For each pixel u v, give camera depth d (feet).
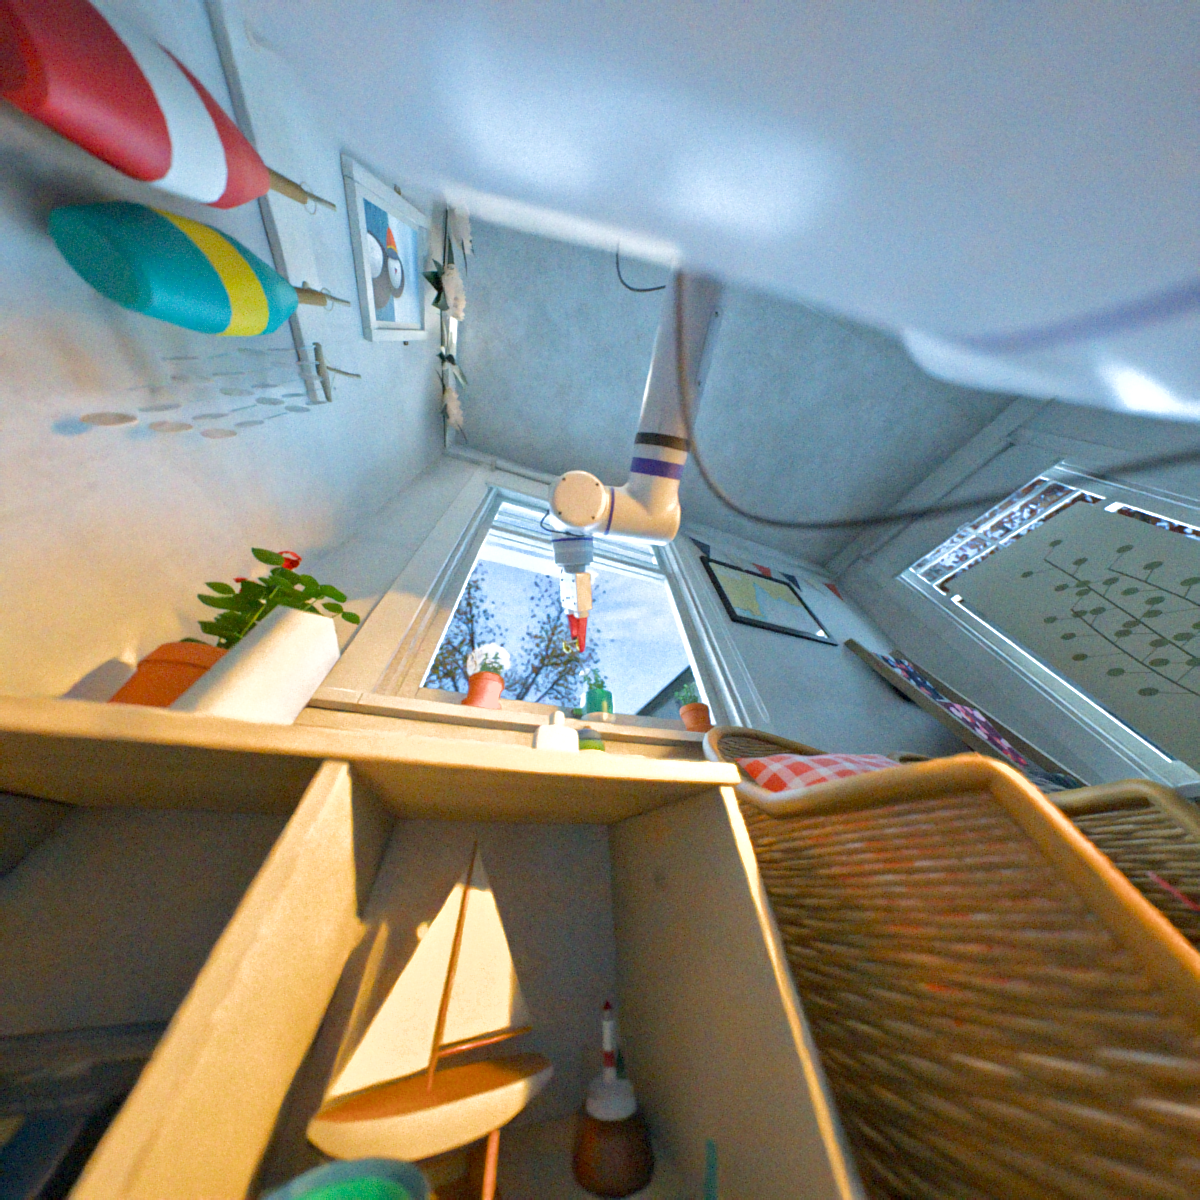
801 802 0.987
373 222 2.038
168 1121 0.398
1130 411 3.624
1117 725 3.350
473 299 3.678
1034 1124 0.510
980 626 4.594
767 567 5.853
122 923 0.999
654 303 3.746
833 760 1.641
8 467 0.885
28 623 0.997
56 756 0.690
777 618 4.453
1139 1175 0.440
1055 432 4.178
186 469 1.358
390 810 1.272
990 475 4.669
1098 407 3.863
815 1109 0.585
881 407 4.644
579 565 2.095
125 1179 0.356
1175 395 0.255
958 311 0.206
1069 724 3.542
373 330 2.289
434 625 2.598
